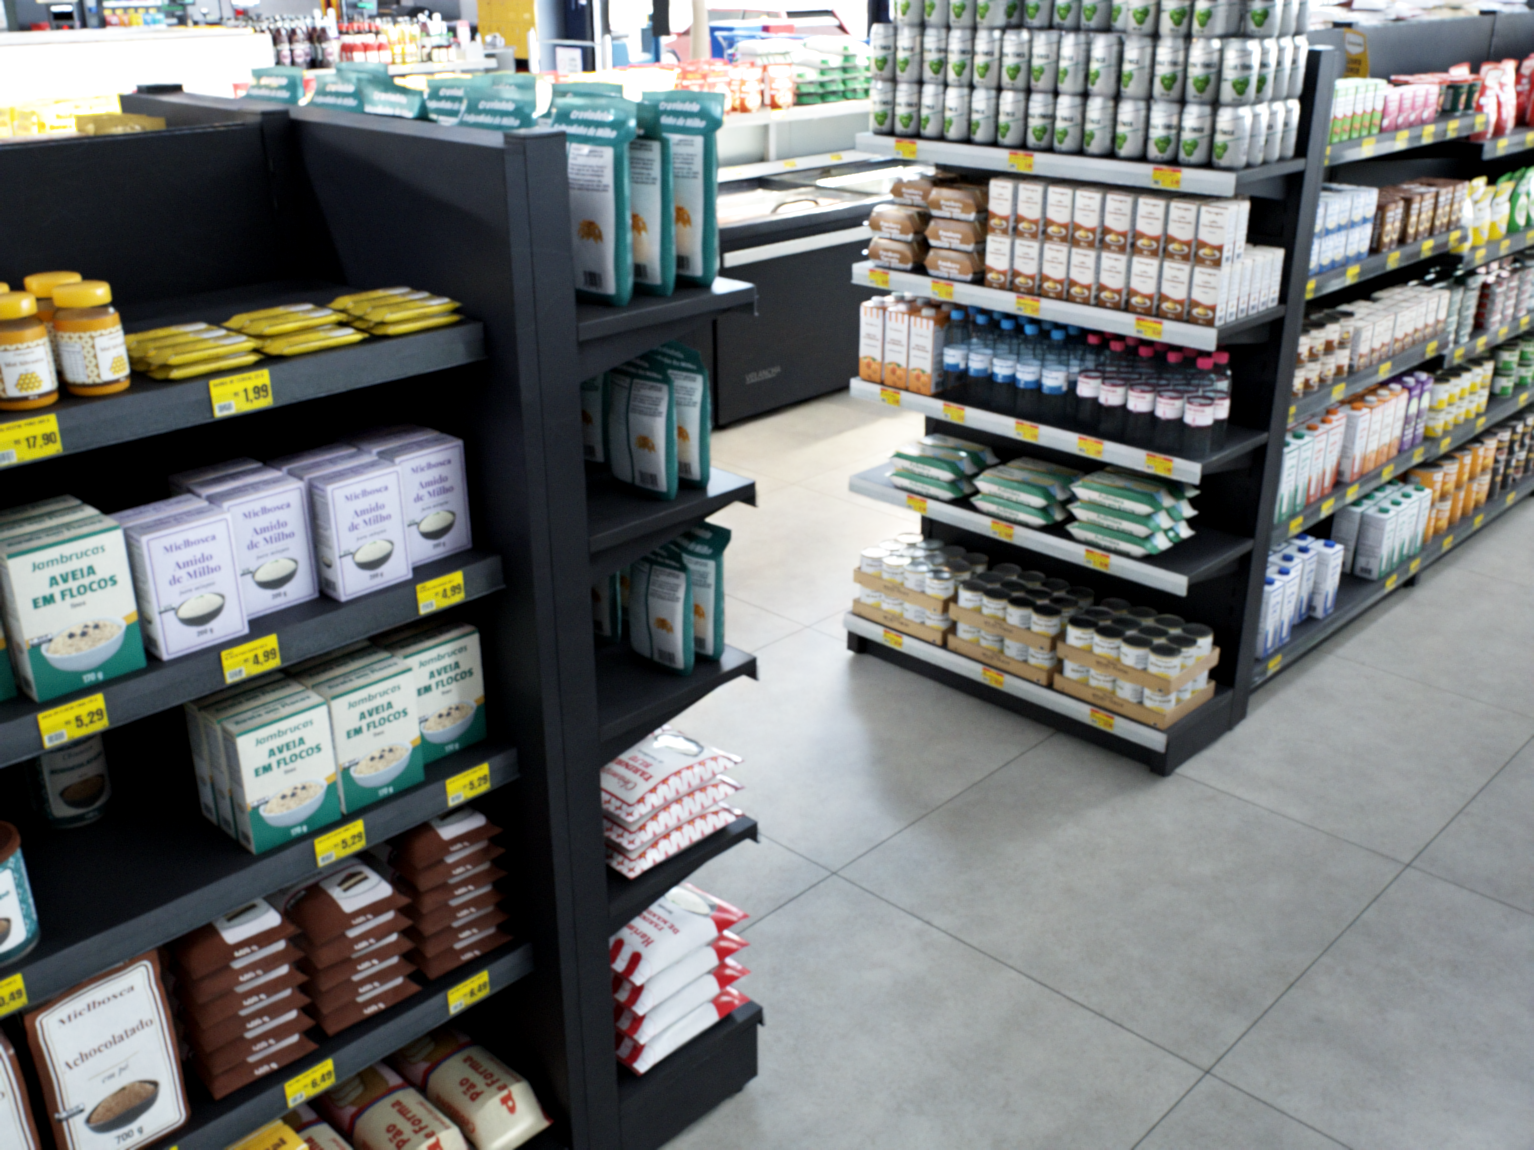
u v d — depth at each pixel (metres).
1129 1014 2.680
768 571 4.583
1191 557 3.322
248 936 1.800
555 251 1.730
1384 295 4.066
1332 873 3.086
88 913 1.642
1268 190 3.065
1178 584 3.238
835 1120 2.440
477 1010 2.301
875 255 3.595
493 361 1.770
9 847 1.536
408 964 1.994
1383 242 3.682
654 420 1.980
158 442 1.925
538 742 1.947
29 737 1.489
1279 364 3.262
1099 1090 2.502
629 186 1.825
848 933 2.902
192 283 1.900
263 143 1.918
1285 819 3.277
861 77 7.020
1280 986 2.751
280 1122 1.894
